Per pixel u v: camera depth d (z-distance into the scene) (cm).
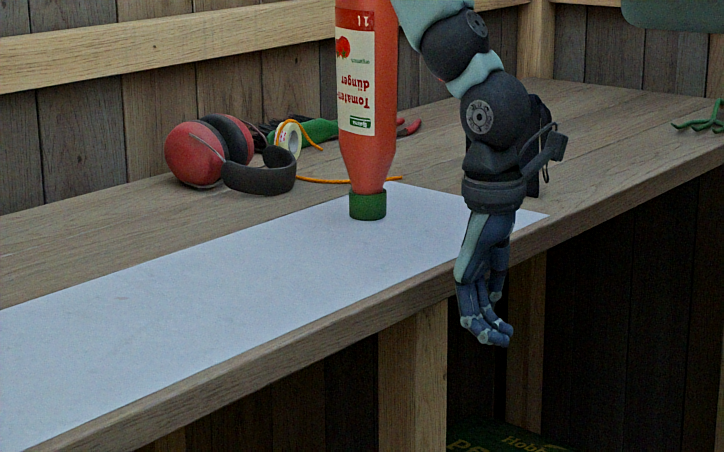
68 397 96.2
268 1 184.2
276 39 182.0
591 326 251.8
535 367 250.0
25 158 153.4
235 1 178.6
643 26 113.8
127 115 165.6
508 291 247.5
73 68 153.0
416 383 128.7
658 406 244.5
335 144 184.3
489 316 118.8
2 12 147.5
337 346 113.1
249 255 131.1
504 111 107.8
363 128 139.2
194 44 168.8
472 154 110.4
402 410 130.9
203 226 142.3
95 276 125.1
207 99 177.2
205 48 170.6
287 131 170.4
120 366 102.1
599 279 248.1
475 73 109.0
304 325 111.0
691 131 190.4
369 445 224.4
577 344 255.1
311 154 177.9
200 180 157.8
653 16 110.9
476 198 110.9
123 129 166.1
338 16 139.3
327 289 120.3
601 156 174.7
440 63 110.1
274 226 141.8
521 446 220.8
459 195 154.8
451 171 167.1
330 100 199.7
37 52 148.4
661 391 243.3
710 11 106.6
